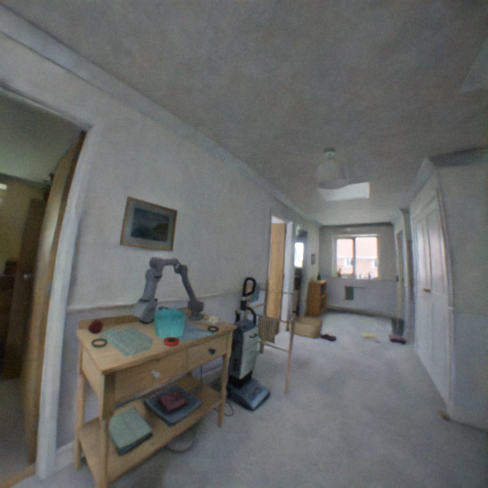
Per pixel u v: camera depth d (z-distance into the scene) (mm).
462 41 631
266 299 2476
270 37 797
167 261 1112
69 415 811
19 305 1337
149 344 859
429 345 1740
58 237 963
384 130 1309
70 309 884
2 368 1298
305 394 1521
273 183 2710
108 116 1115
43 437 706
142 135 1314
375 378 1704
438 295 1588
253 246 2426
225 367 1230
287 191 2967
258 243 2529
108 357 706
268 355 2290
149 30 789
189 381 1345
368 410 1280
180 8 693
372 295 4251
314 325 2858
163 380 843
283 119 1394
